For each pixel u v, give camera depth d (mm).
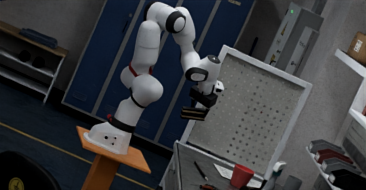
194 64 4994
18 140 7550
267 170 5537
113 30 8944
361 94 4338
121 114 4786
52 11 9350
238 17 8962
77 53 9422
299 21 7712
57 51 9084
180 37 4835
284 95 5503
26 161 3631
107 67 8996
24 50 9202
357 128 5357
